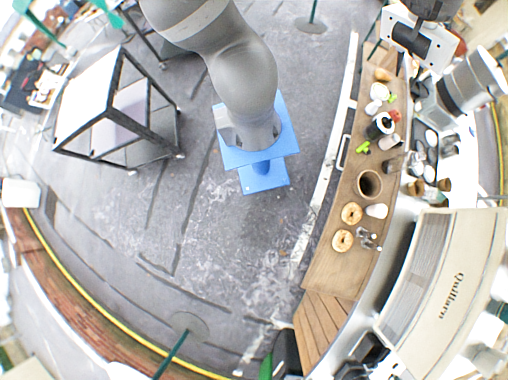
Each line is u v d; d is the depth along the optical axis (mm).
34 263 1291
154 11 140
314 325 921
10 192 1113
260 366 1441
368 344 553
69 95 707
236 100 369
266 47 336
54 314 995
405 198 665
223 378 1433
